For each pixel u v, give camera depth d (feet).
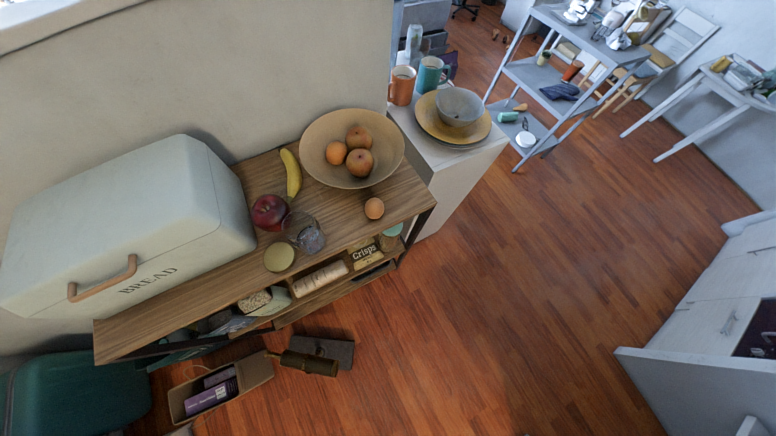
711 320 3.133
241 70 1.242
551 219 4.963
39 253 0.834
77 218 0.914
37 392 1.866
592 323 4.021
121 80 0.979
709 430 2.576
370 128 1.792
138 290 1.141
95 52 0.839
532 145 4.980
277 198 1.338
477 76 7.196
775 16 3.976
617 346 3.848
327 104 1.740
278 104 1.540
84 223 0.905
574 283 4.347
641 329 3.980
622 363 3.672
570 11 3.248
